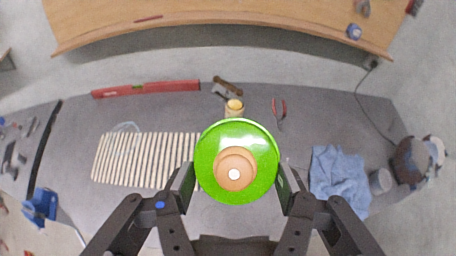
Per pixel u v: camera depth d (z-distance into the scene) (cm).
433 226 42.6
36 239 73.3
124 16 45.0
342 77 80.9
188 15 47.2
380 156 65.5
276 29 59.2
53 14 29.5
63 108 66.7
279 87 81.5
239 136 12.3
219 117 69.4
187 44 63.1
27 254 50.2
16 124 53.7
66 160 52.4
